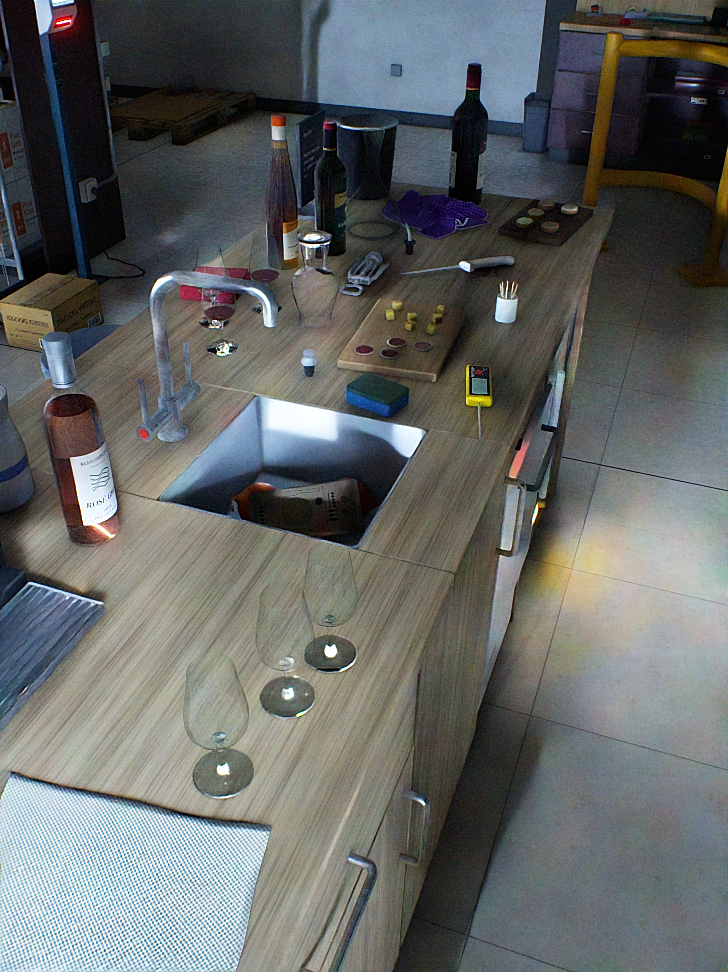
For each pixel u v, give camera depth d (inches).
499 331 71.71
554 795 80.04
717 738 85.42
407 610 45.14
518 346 69.57
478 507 52.34
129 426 59.14
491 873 73.75
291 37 277.40
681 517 114.25
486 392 61.89
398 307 72.84
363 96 279.69
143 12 289.34
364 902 37.80
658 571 105.52
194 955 30.67
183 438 58.02
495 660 92.21
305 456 64.15
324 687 40.89
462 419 60.45
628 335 157.70
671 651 94.85
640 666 93.03
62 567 47.44
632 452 126.60
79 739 38.25
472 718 75.05
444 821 71.99
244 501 59.39
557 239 87.40
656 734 85.77
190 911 31.99
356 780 36.79
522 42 255.37
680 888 72.73
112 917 31.75
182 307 74.67
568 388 108.78
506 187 227.61
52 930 31.30
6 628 43.53
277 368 66.04
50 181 166.87
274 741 38.35
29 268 167.79
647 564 106.54
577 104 236.00
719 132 249.04
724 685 90.97
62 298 148.21
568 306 75.94
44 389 63.06
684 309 167.33
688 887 72.80
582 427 131.95
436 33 262.13
